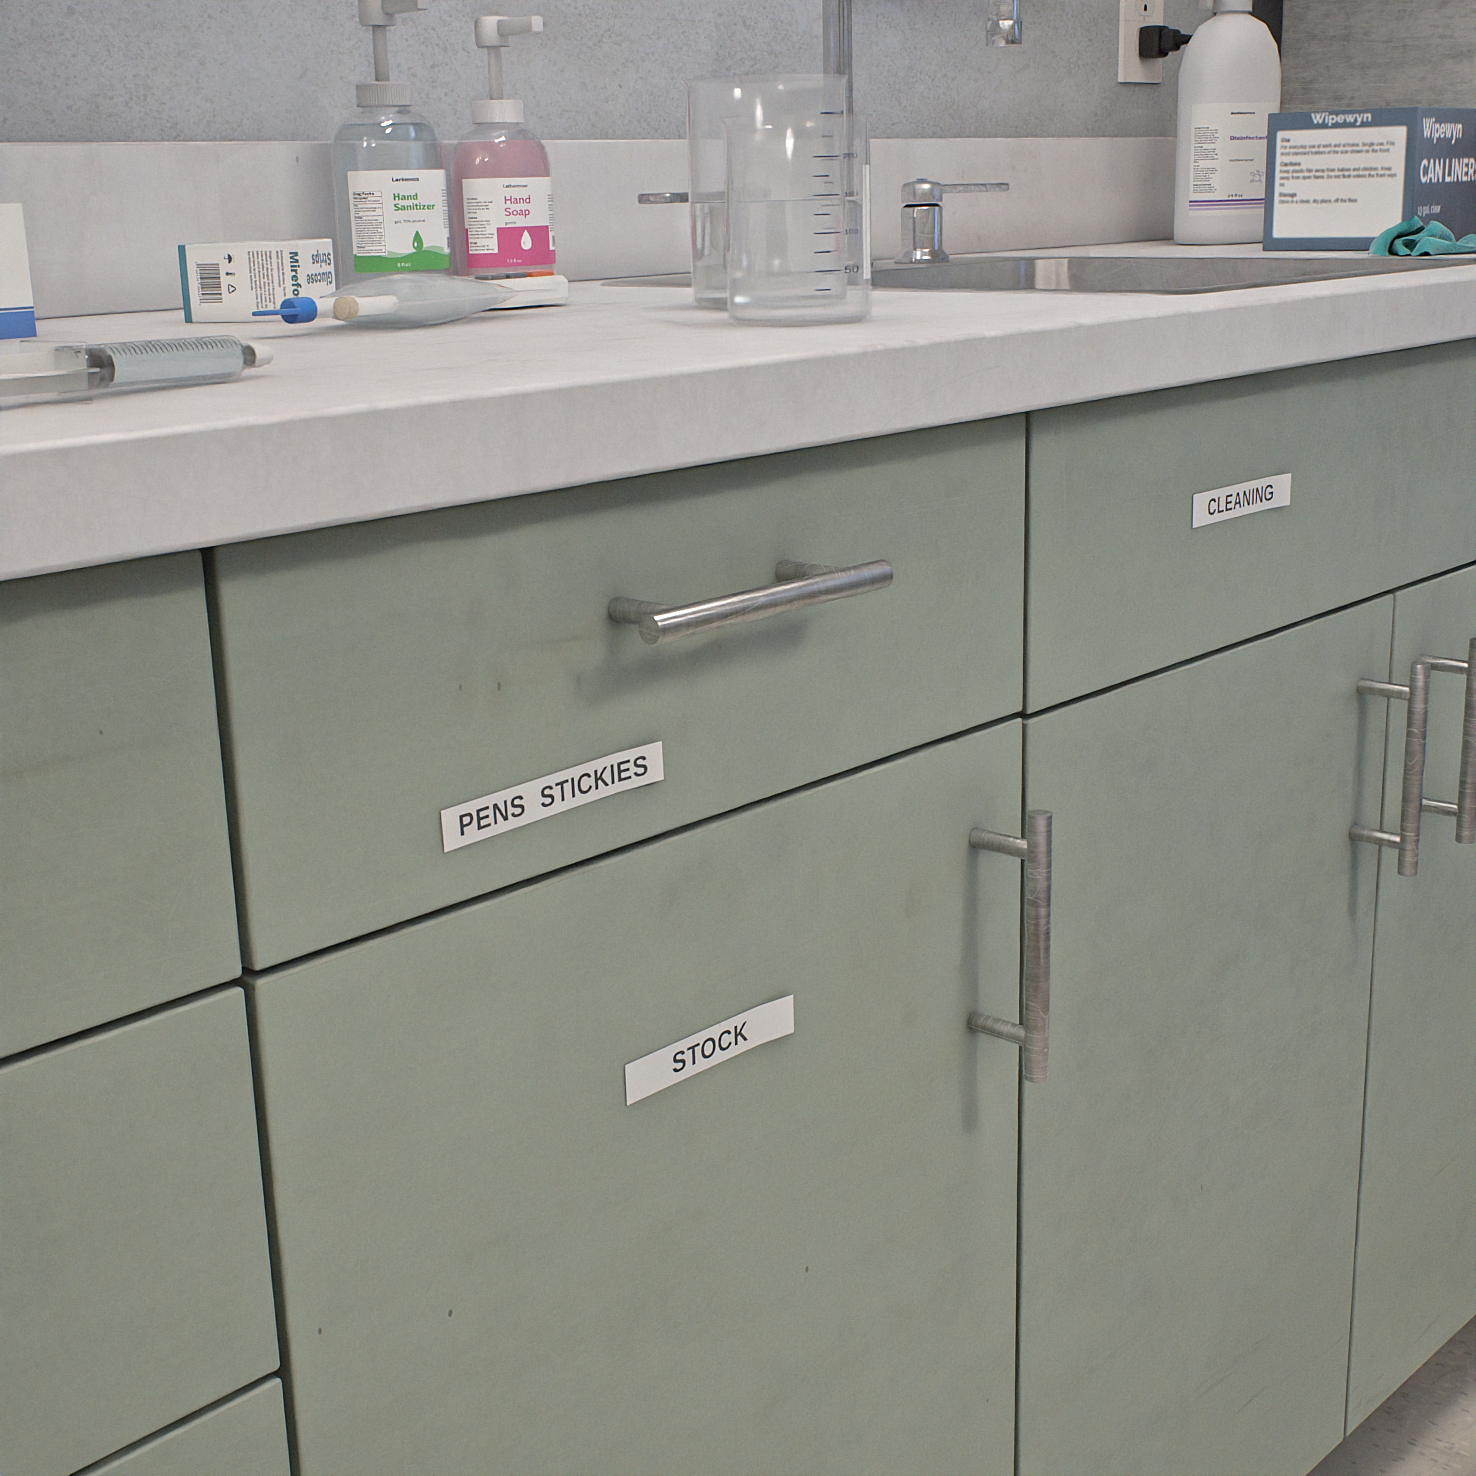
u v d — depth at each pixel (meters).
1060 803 1.035
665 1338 0.875
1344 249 1.646
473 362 0.800
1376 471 1.232
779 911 0.885
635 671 0.796
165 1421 0.690
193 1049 0.674
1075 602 1.015
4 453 0.566
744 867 0.863
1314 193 1.650
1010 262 1.599
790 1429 0.952
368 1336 0.750
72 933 0.634
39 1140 0.637
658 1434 0.882
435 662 0.722
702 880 0.845
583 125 1.503
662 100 1.557
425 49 1.390
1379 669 1.279
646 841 0.824
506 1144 0.786
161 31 1.246
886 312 1.036
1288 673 1.192
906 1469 1.030
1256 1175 1.268
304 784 0.689
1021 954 1.036
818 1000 0.915
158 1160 0.671
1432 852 1.385
